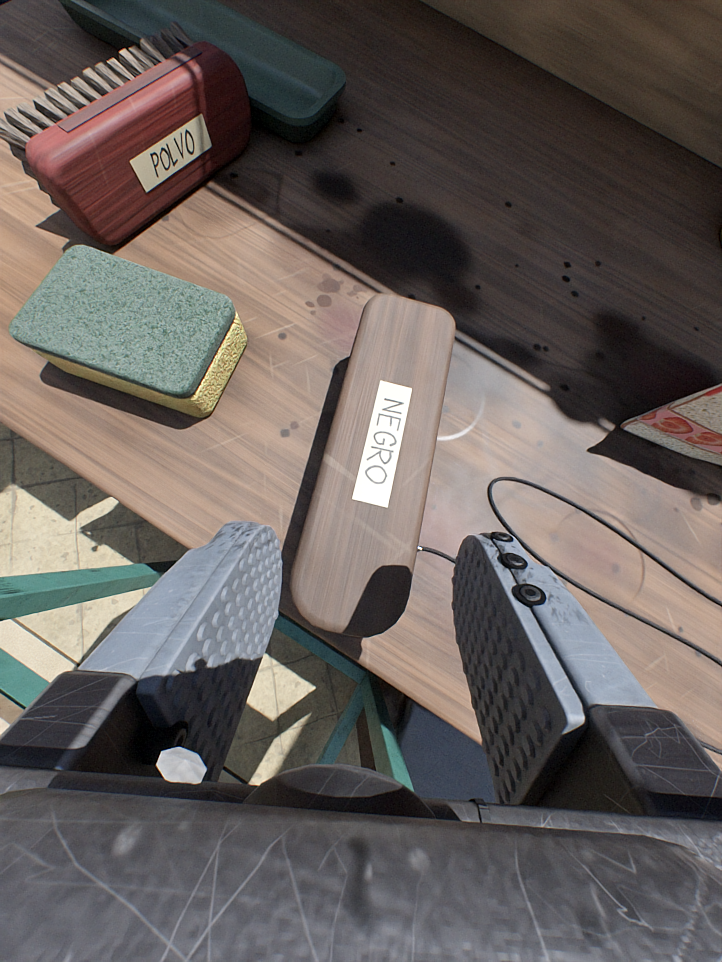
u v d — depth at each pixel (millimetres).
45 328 148
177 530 162
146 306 156
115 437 171
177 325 155
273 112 214
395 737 495
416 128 255
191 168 203
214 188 219
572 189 256
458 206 239
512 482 188
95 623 798
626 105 283
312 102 245
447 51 283
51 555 824
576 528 186
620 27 253
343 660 714
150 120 172
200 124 193
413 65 274
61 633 785
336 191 229
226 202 217
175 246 204
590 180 261
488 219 239
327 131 243
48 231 197
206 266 203
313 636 726
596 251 242
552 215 247
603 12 252
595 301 230
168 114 177
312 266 211
